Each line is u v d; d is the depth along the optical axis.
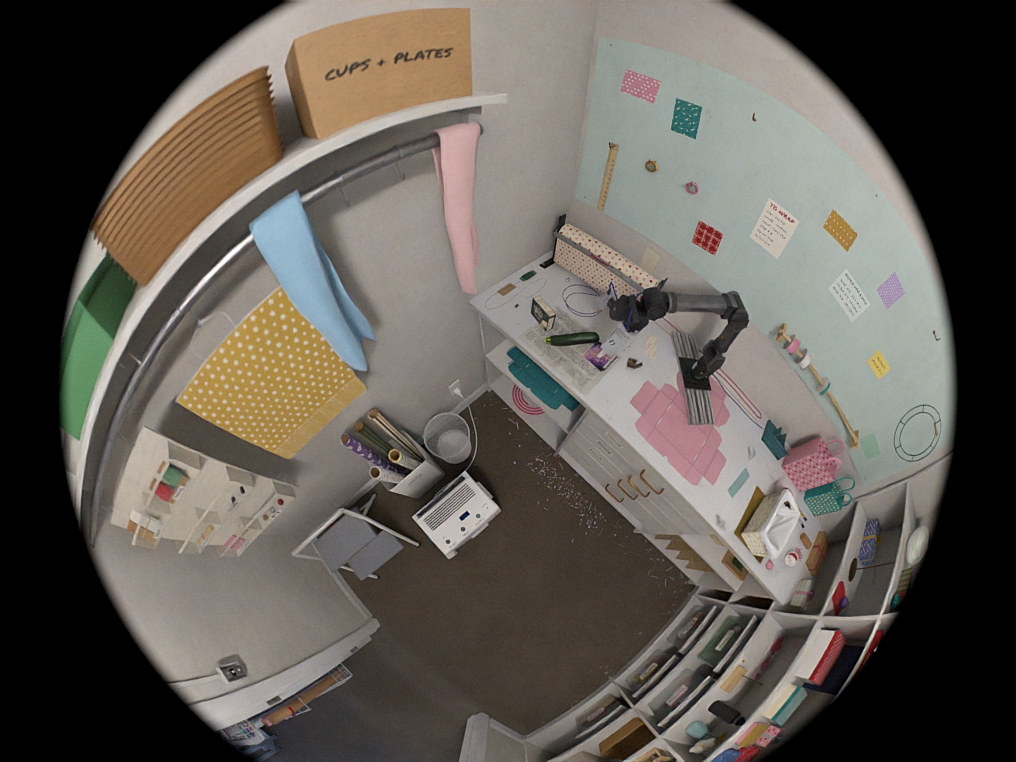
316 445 1.014
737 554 0.711
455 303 1.110
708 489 0.827
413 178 0.577
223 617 0.389
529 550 1.539
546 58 0.417
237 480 0.467
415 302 0.942
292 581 0.956
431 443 1.815
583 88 0.581
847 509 0.566
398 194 0.587
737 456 0.874
